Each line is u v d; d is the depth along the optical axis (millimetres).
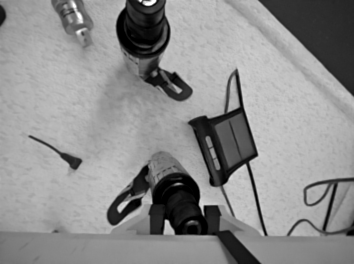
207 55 244
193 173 252
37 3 197
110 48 216
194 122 220
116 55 219
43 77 203
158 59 152
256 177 275
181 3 230
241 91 252
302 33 311
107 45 215
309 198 300
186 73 239
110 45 216
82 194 222
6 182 204
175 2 228
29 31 198
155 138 237
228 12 246
